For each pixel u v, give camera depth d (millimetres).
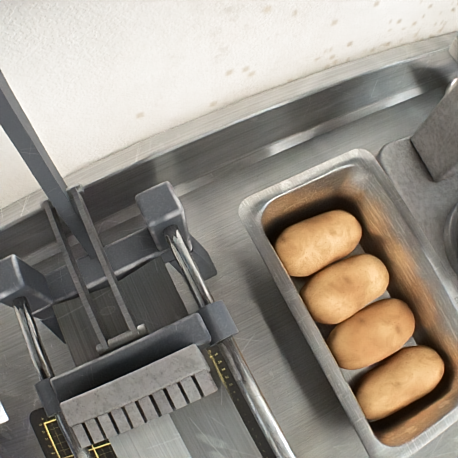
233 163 568
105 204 507
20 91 340
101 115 429
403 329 448
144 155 467
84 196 467
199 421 314
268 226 489
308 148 587
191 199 558
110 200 504
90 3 296
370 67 519
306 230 482
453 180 528
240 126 496
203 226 545
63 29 306
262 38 437
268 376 479
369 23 490
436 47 541
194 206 554
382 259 502
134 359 270
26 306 298
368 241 517
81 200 309
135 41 360
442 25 563
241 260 529
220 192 562
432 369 423
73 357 320
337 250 487
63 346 488
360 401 430
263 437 450
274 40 449
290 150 585
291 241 477
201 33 390
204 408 315
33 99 358
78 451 258
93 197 479
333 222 490
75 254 530
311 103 524
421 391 420
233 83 490
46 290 339
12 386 466
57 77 350
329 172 459
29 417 450
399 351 457
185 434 315
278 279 416
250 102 494
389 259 488
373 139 594
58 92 368
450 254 480
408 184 524
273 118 515
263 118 504
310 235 479
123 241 368
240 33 415
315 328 399
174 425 320
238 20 396
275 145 578
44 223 473
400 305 465
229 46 426
